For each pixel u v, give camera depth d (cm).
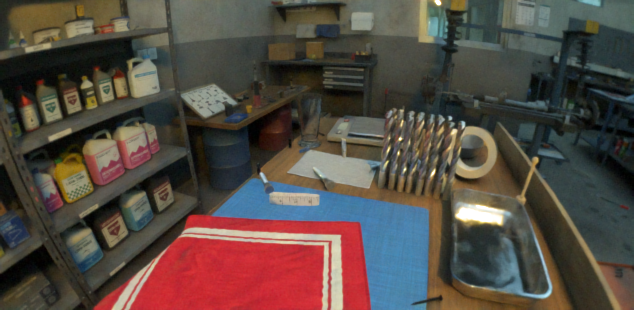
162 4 177.9
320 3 276.9
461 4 171.2
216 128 203.5
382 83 313.8
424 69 287.5
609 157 263.3
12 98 98.9
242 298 31.0
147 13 168.1
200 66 232.0
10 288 90.8
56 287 109.7
